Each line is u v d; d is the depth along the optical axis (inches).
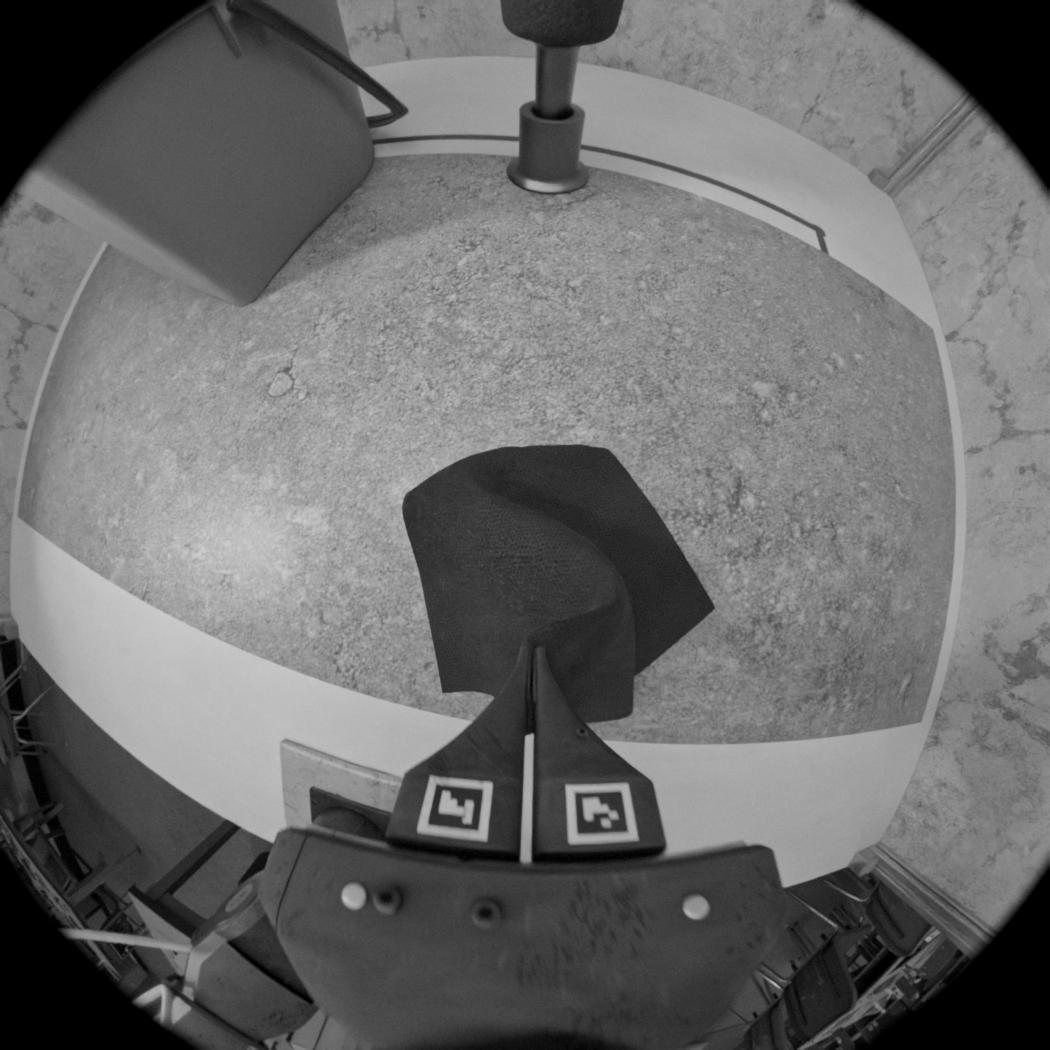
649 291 10.32
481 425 9.96
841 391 10.38
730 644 9.84
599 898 2.10
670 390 10.15
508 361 10.07
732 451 10.11
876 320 10.68
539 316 10.17
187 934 10.54
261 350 9.94
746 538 10.00
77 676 9.03
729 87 10.46
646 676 9.74
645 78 11.46
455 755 3.82
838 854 9.54
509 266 10.25
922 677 9.95
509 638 8.64
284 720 9.47
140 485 9.58
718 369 10.24
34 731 35.91
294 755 9.01
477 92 11.00
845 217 11.17
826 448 10.23
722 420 10.15
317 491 9.77
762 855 2.28
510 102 10.96
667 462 10.04
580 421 10.03
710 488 10.04
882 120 6.97
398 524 9.78
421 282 10.16
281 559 9.65
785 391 10.28
